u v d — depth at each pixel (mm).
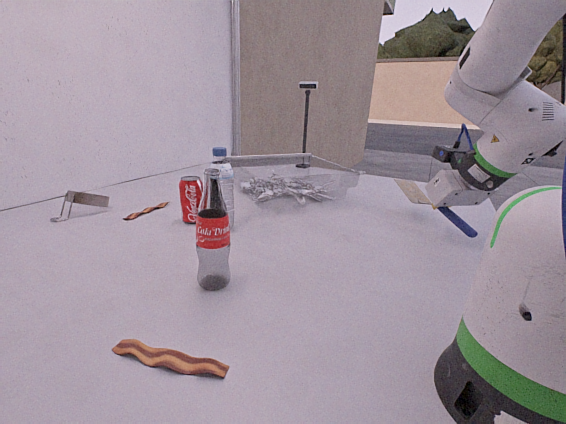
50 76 860
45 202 893
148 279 533
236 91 1586
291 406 319
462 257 654
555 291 225
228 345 395
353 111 4597
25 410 304
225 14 1436
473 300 301
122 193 1002
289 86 2543
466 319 311
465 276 579
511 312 254
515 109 519
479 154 600
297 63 2591
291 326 433
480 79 505
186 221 768
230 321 439
